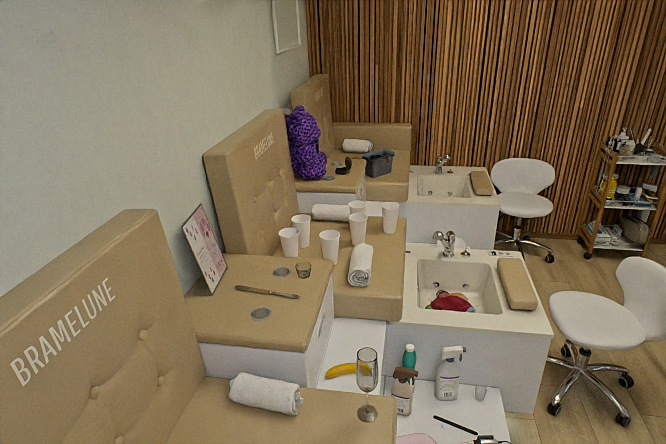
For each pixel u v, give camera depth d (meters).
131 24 1.133
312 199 2.355
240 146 1.627
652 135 3.140
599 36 2.928
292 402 1.181
